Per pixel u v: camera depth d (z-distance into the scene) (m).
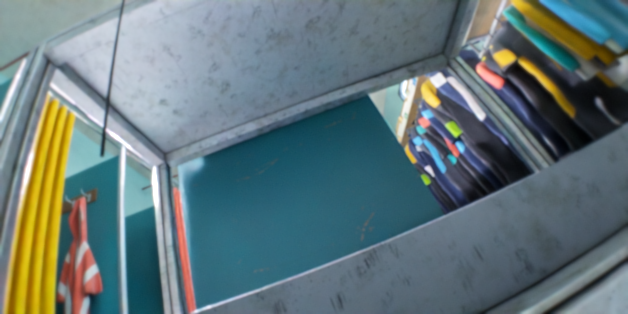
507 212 0.274
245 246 0.724
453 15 0.756
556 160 1.657
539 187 0.280
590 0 1.046
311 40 0.683
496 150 1.982
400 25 0.730
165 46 0.569
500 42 1.481
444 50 0.867
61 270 1.898
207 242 0.747
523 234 0.260
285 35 0.647
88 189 2.238
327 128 0.865
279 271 0.678
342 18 0.657
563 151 1.337
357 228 0.698
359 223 0.703
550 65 1.368
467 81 0.814
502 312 0.205
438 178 2.979
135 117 0.693
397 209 0.704
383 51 0.793
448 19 0.763
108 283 1.792
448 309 0.240
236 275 0.690
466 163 2.345
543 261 0.244
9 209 0.305
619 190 0.260
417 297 0.250
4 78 2.404
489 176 2.168
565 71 1.325
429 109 2.401
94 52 0.520
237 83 0.720
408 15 0.710
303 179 0.792
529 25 1.281
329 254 0.678
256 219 0.757
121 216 2.044
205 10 0.536
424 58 0.876
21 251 1.159
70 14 2.252
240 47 0.635
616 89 1.196
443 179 2.966
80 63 0.527
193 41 0.582
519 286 0.238
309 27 0.650
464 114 2.195
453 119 2.326
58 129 1.678
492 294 0.239
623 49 0.894
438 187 3.047
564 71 1.327
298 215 0.742
